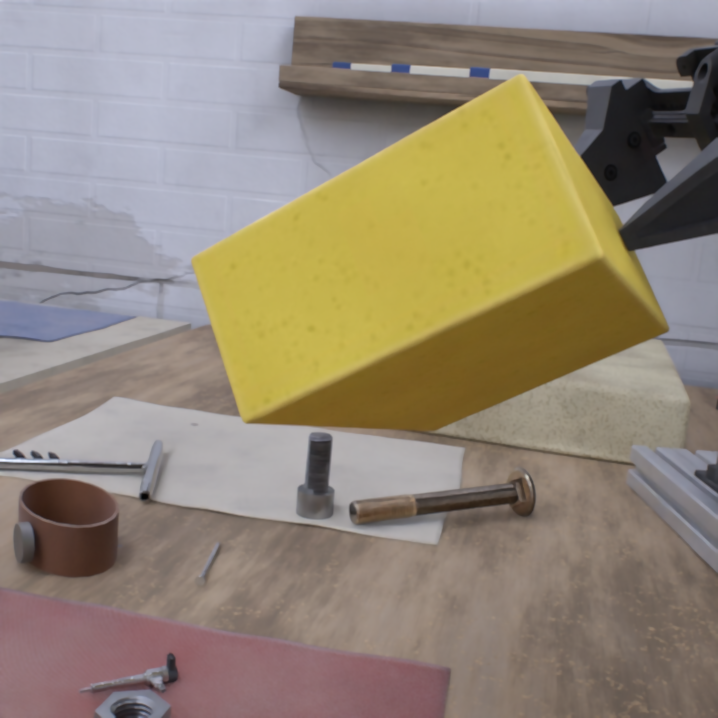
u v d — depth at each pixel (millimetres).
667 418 941
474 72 1377
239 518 714
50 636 510
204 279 316
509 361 363
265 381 303
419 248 284
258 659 504
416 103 1489
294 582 610
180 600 570
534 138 271
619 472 933
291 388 299
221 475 809
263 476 814
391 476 849
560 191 267
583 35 1382
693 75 433
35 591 564
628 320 367
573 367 433
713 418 1223
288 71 1430
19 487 737
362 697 478
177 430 934
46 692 457
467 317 276
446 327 279
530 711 481
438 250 281
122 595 569
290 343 300
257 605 572
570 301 300
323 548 671
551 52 1396
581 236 263
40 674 471
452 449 956
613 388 957
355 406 342
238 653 509
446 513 763
